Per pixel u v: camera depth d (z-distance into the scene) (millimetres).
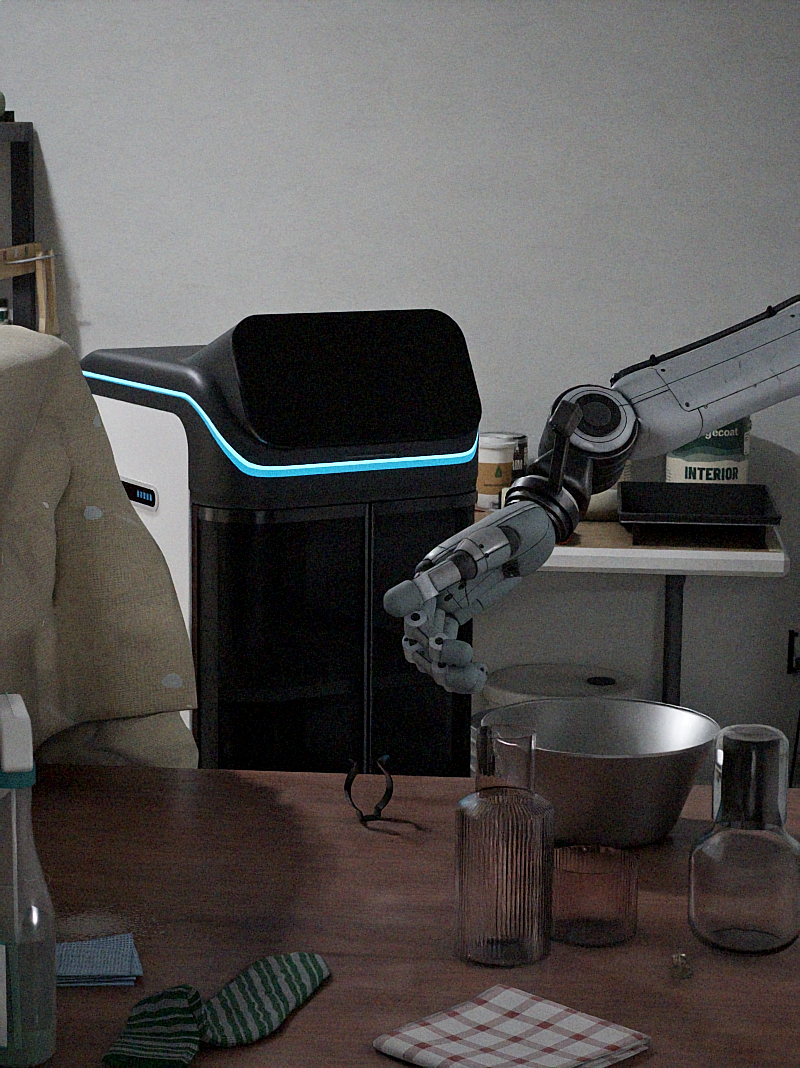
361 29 4968
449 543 1979
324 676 3088
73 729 2914
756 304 4992
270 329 2983
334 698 3529
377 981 2066
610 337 5028
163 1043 1898
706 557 4343
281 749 3596
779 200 4953
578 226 4996
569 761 2395
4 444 2439
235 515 2959
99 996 2023
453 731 3259
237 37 4992
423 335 3093
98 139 5051
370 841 2475
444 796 2647
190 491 3006
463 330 5052
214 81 5010
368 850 2444
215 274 5077
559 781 2414
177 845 2454
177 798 2627
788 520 5060
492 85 4964
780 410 5023
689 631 5116
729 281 4989
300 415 2964
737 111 4931
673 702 4571
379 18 4961
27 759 1836
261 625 3403
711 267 4987
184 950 2139
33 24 5023
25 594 2538
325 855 2426
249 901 2278
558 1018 1952
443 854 2434
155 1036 1909
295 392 2971
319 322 3022
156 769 2745
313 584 3557
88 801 2611
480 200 5005
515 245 5014
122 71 5023
